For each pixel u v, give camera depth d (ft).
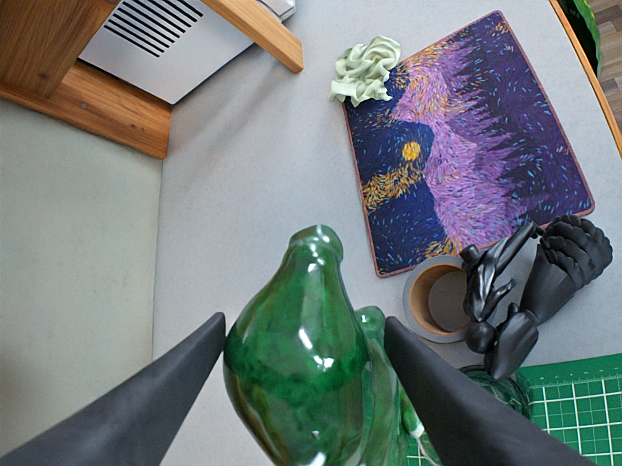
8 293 1.647
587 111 1.028
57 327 1.809
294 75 1.933
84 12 1.461
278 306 0.324
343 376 0.302
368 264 1.416
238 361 0.311
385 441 0.335
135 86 2.516
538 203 1.071
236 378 0.309
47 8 1.398
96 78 2.267
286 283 0.340
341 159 1.609
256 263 1.798
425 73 1.422
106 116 2.279
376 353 0.387
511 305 0.892
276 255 1.726
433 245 1.261
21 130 1.867
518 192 1.116
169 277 2.260
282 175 1.818
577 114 1.047
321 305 0.326
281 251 1.712
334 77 1.745
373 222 1.430
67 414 1.717
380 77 1.533
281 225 1.748
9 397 1.515
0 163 1.742
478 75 1.278
